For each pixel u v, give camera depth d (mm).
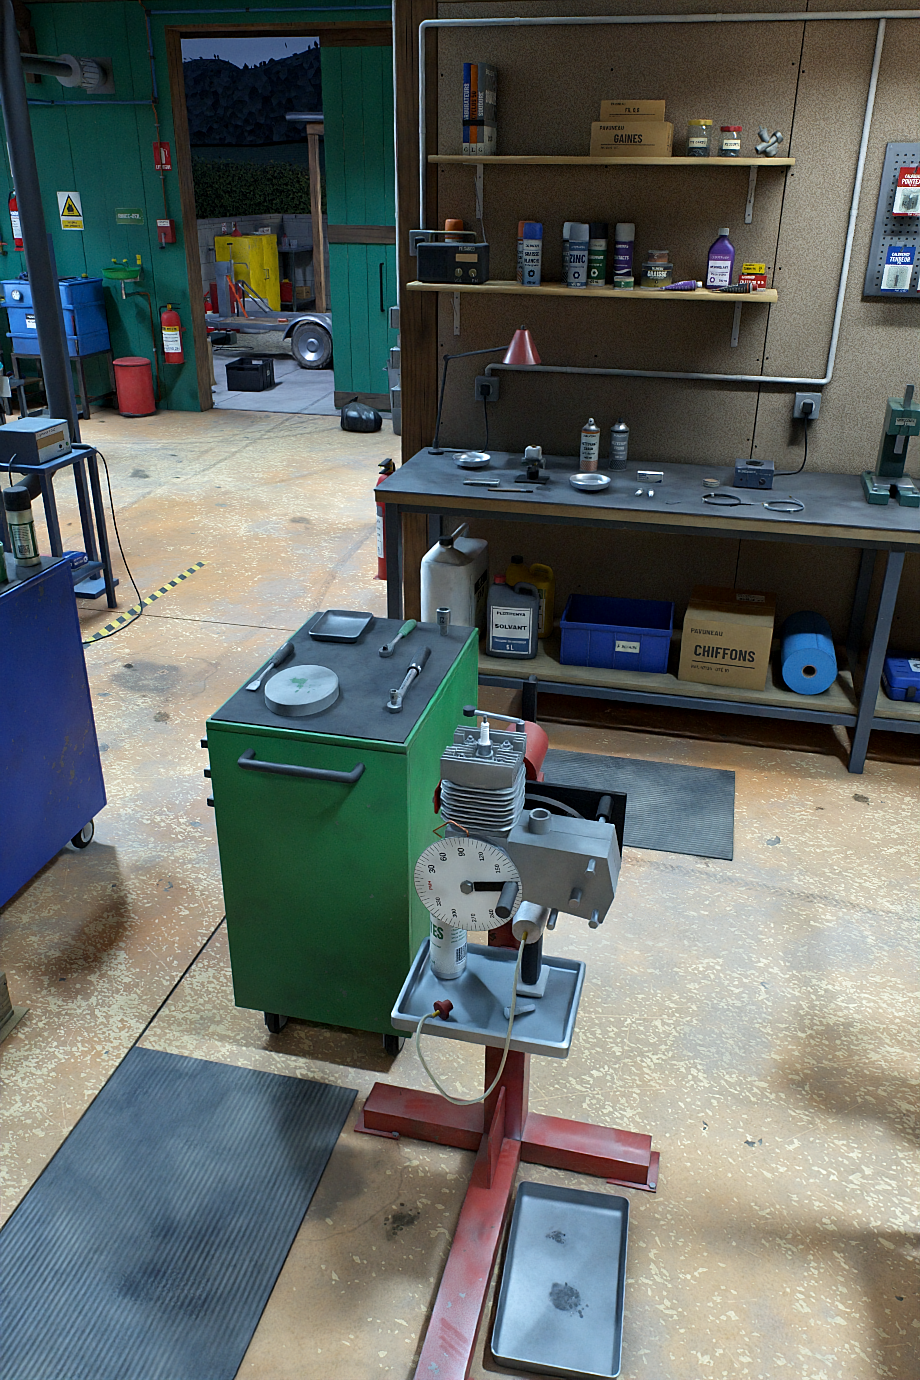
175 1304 1939
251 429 8577
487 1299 1959
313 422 8842
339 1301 1953
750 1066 2479
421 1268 2013
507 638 3964
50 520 4492
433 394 4138
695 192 3639
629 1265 2023
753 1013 2637
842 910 3012
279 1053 2502
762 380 3818
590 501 3541
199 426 8659
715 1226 2100
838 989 2718
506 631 3953
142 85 8183
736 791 3590
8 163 8678
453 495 3596
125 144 8397
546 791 1699
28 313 8577
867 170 3495
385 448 8029
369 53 7955
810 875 3162
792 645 3746
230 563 5633
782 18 3362
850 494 3651
